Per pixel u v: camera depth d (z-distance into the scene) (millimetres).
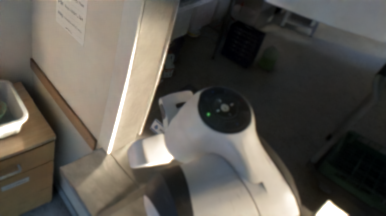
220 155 307
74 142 1247
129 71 773
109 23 836
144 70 807
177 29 2237
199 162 309
